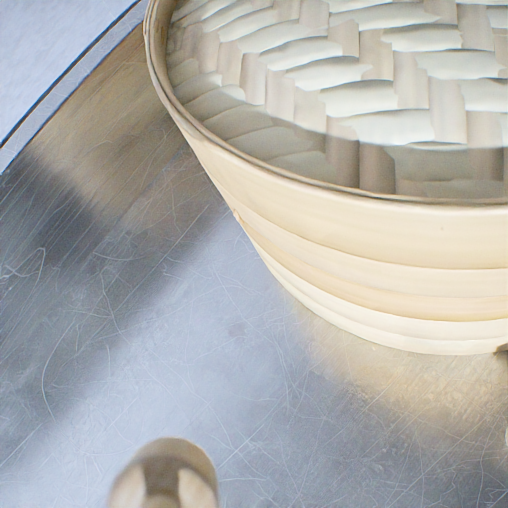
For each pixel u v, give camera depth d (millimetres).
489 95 153
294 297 307
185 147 363
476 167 157
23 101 277
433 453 262
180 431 305
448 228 156
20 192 284
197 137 181
